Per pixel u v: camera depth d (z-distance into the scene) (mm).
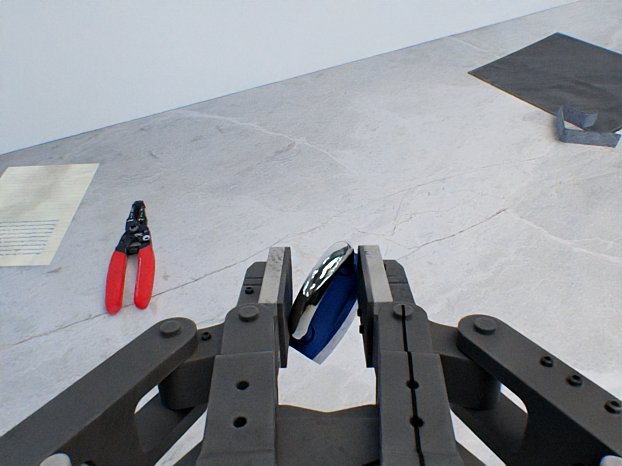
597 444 83
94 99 790
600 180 660
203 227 638
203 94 862
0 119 751
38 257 616
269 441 78
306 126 795
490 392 112
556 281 544
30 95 746
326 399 461
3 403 477
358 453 83
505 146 726
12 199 702
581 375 97
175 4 747
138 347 110
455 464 71
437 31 984
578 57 905
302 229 625
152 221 652
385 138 758
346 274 168
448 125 774
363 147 745
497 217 621
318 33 878
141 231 624
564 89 829
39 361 508
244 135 787
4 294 576
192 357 114
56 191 708
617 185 651
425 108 813
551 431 92
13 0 660
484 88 848
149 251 594
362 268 142
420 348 106
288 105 845
